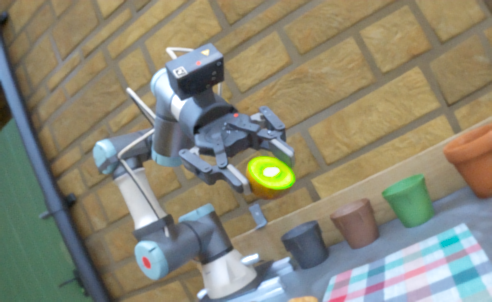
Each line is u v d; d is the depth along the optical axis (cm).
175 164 61.4
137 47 106.9
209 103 46.5
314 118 89.2
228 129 46.0
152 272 70.9
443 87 76.5
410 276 49.1
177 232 75.0
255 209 96.3
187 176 104.4
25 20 126.3
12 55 130.7
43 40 122.8
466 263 43.4
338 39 84.8
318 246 78.6
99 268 123.0
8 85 121.9
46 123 126.1
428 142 79.2
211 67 42.7
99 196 118.7
